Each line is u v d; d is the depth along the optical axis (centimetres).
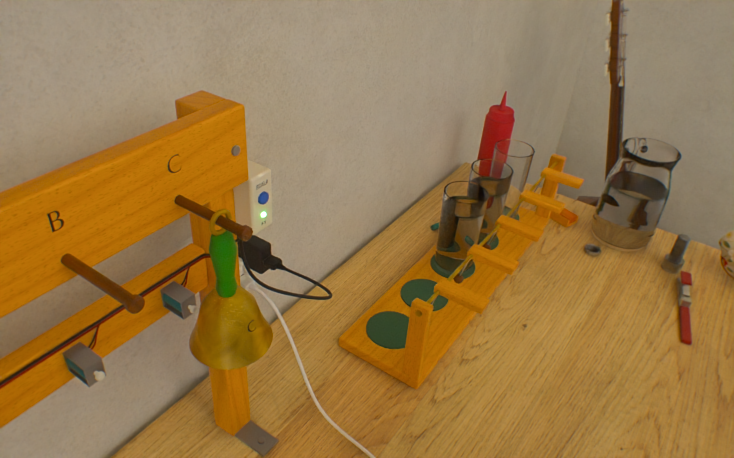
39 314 52.4
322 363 77.9
